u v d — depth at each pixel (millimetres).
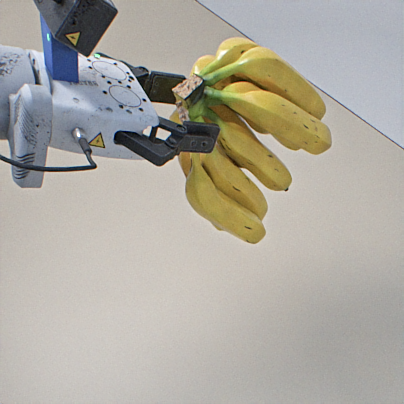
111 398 860
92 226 1000
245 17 1212
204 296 948
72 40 473
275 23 1159
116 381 872
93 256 972
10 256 964
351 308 951
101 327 912
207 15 1273
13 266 955
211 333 917
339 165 1093
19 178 509
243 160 671
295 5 1090
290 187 1062
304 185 1066
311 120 641
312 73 1172
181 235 1001
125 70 581
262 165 681
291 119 615
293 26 1128
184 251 986
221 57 610
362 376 897
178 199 1036
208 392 872
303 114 631
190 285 956
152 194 1039
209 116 612
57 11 465
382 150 1116
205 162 634
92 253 975
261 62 590
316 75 1167
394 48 989
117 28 1239
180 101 592
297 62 1184
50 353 888
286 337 921
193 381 879
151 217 1015
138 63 1192
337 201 1053
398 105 1062
